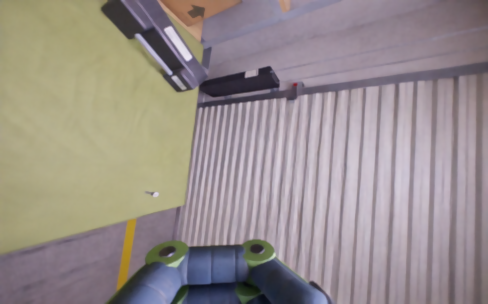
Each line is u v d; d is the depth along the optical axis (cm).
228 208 129.0
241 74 108.6
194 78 49.7
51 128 30.6
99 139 36.9
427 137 82.1
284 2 55.3
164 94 49.9
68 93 32.2
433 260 75.3
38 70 28.8
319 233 98.5
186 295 6.4
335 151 98.8
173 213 150.2
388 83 88.5
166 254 6.6
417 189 80.5
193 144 153.6
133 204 44.1
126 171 42.1
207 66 126.6
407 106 87.0
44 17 29.0
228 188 130.4
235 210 125.4
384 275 83.4
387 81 88.8
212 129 146.9
